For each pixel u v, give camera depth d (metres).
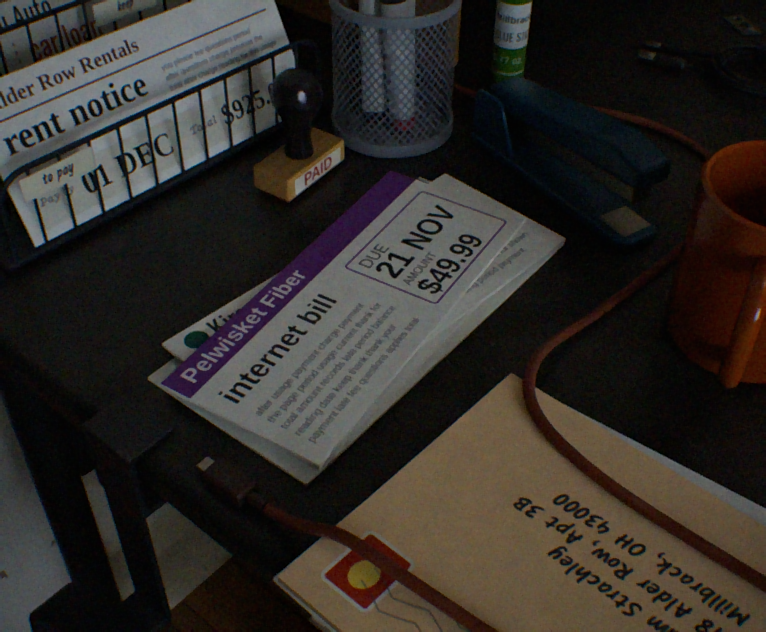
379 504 0.403
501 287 0.529
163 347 0.499
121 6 0.605
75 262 0.549
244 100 0.629
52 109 0.545
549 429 0.427
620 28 0.776
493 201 0.585
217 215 0.583
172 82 0.593
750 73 0.724
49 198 0.549
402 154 0.628
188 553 1.201
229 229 0.573
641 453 0.424
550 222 0.581
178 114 0.598
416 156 0.633
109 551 1.107
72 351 0.496
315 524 0.392
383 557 0.373
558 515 0.400
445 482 0.412
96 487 1.037
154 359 0.492
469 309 0.514
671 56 0.725
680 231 0.576
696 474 0.423
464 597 0.371
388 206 0.576
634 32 0.771
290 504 0.426
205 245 0.561
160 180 0.594
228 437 0.454
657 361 0.494
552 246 0.553
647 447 0.452
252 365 0.477
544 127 0.583
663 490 0.409
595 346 0.502
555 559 0.384
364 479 0.437
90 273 0.542
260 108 0.637
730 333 0.462
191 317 0.516
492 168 0.623
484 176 0.617
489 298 0.526
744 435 0.458
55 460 0.801
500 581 0.376
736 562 0.376
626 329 0.512
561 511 0.401
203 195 0.598
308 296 0.516
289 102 0.561
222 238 0.567
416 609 0.367
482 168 0.623
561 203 0.587
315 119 0.666
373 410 0.462
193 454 0.447
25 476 0.924
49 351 0.495
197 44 0.602
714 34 0.771
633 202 0.546
